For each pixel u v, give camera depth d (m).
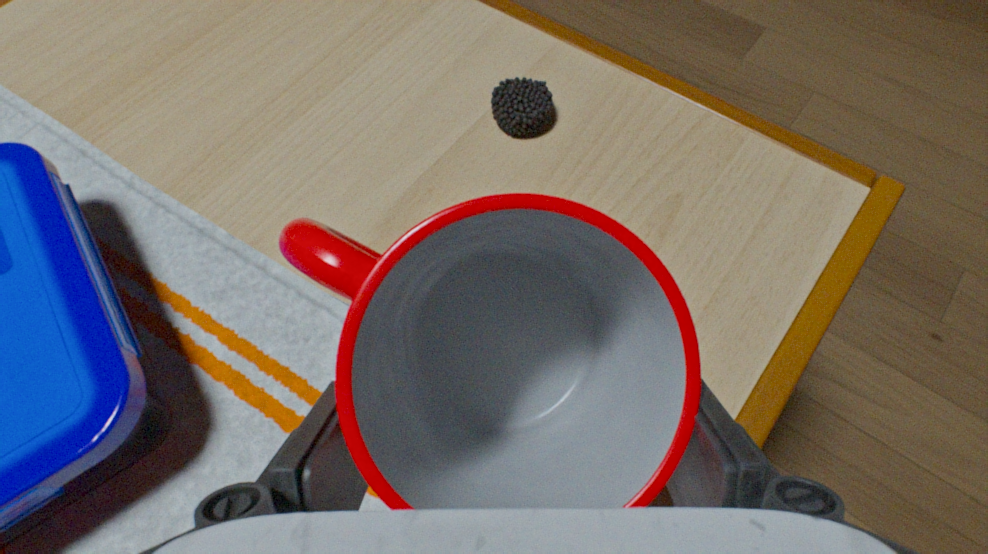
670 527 0.066
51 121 0.478
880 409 1.063
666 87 0.466
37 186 0.352
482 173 0.433
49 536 0.322
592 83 0.472
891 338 1.127
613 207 0.412
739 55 1.519
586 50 0.492
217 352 0.370
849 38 1.529
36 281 0.320
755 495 0.100
